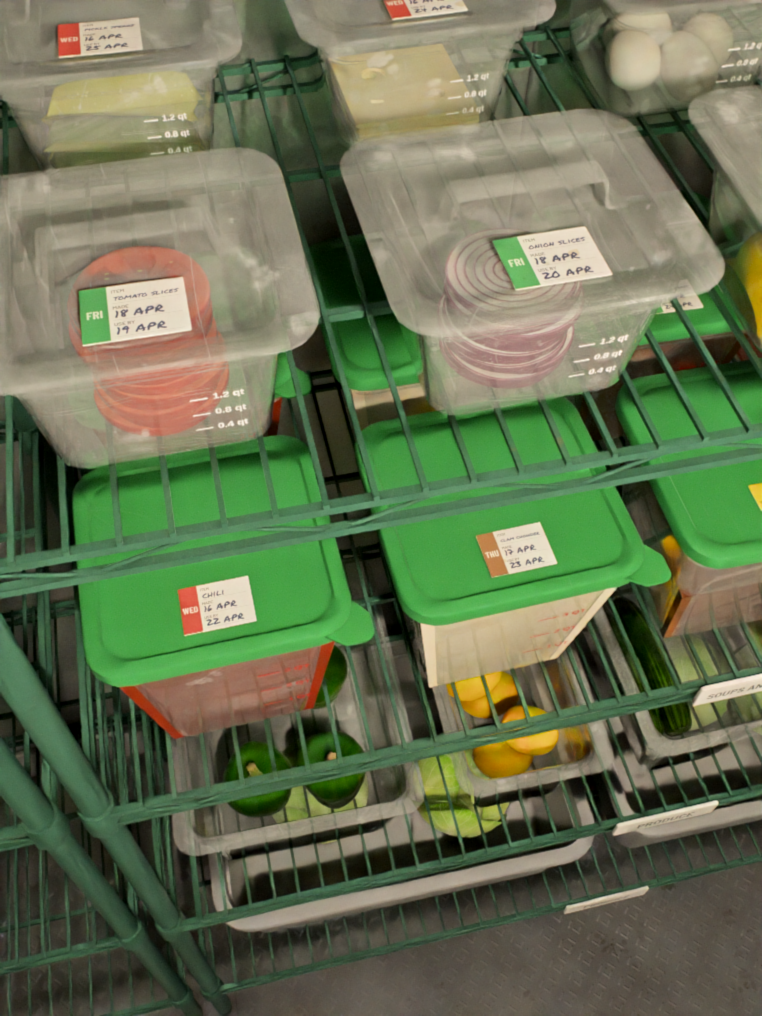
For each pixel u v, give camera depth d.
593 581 0.725
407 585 0.720
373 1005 1.572
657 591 0.891
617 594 1.378
